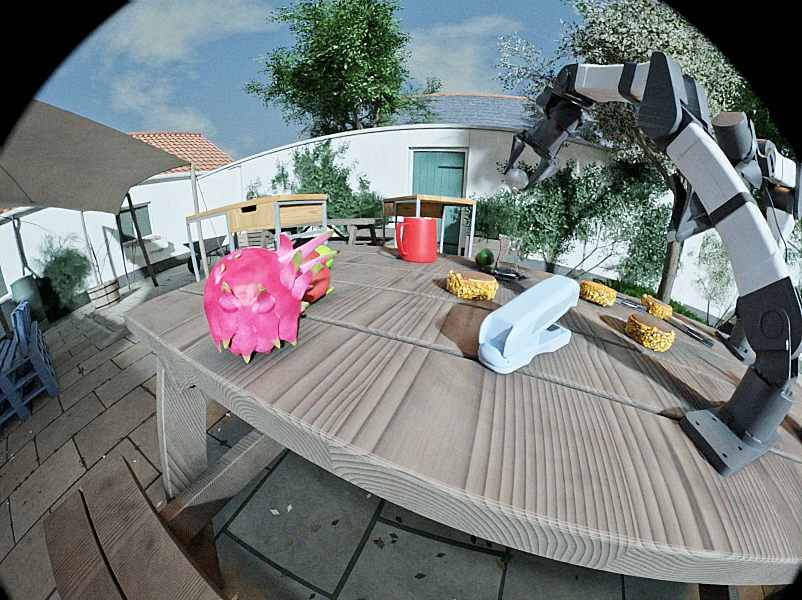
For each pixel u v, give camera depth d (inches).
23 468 21.71
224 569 23.28
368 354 9.58
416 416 6.97
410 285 17.18
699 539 2.98
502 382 8.30
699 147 4.36
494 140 119.95
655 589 17.90
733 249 4.58
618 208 108.45
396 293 15.63
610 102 61.54
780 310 2.91
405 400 7.50
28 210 59.41
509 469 5.49
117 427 39.18
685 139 4.74
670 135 5.28
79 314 113.58
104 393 47.69
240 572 23.46
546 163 15.92
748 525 2.55
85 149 36.82
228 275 7.00
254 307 7.30
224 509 30.32
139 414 43.48
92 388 48.73
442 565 26.47
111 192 84.60
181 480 16.42
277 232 51.90
